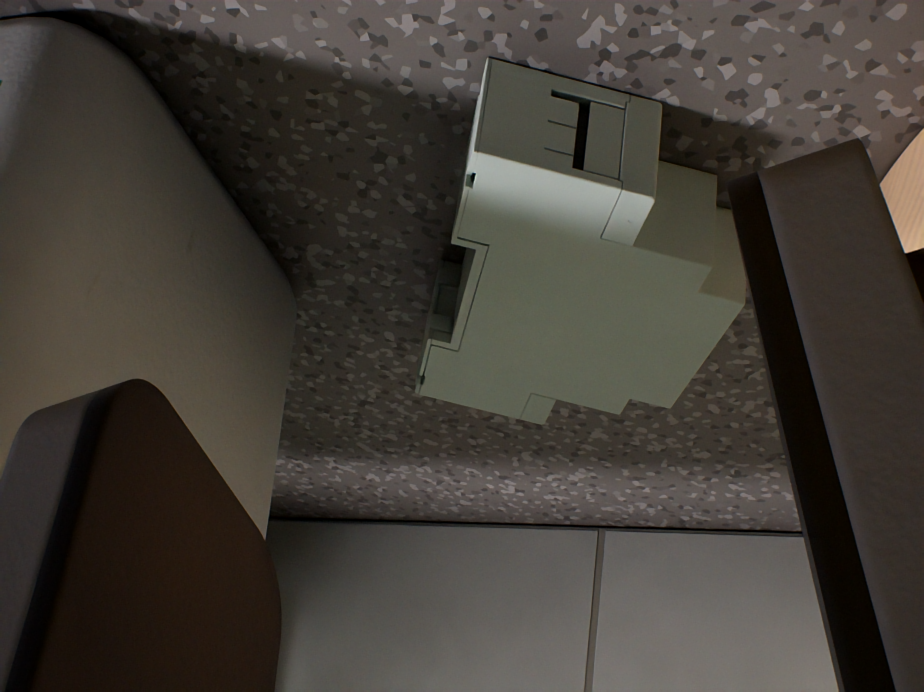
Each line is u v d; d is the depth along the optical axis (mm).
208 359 224
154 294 207
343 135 218
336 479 375
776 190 52
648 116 192
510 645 360
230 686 69
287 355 259
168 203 213
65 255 184
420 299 266
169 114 217
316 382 315
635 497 341
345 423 335
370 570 392
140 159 205
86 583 58
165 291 211
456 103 204
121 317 197
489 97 189
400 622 379
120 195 198
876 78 180
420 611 378
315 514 409
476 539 381
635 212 190
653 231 200
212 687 67
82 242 188
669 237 200
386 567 390
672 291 208
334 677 380
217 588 70
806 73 182
